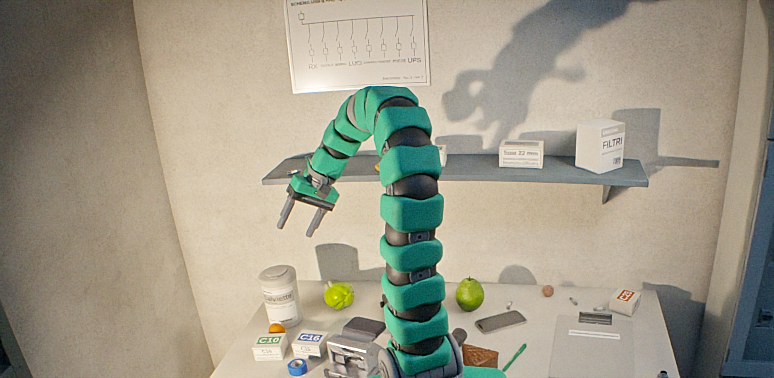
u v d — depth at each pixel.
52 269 1.451
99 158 1.593
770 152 1.395
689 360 2.171
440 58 1.663
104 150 1.610
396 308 1.135
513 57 1.641
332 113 1.789
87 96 1.485
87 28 1.412
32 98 1.263
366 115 1.105
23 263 1.333
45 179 1.375
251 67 1.716
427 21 1.599
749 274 1.599
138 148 1.783
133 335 1.865
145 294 1.919
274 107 1.790
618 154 1.673
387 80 1.712
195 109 1.807
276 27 1.637
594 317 1.864
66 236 1.494
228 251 2.111
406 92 1.079
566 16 1.553
